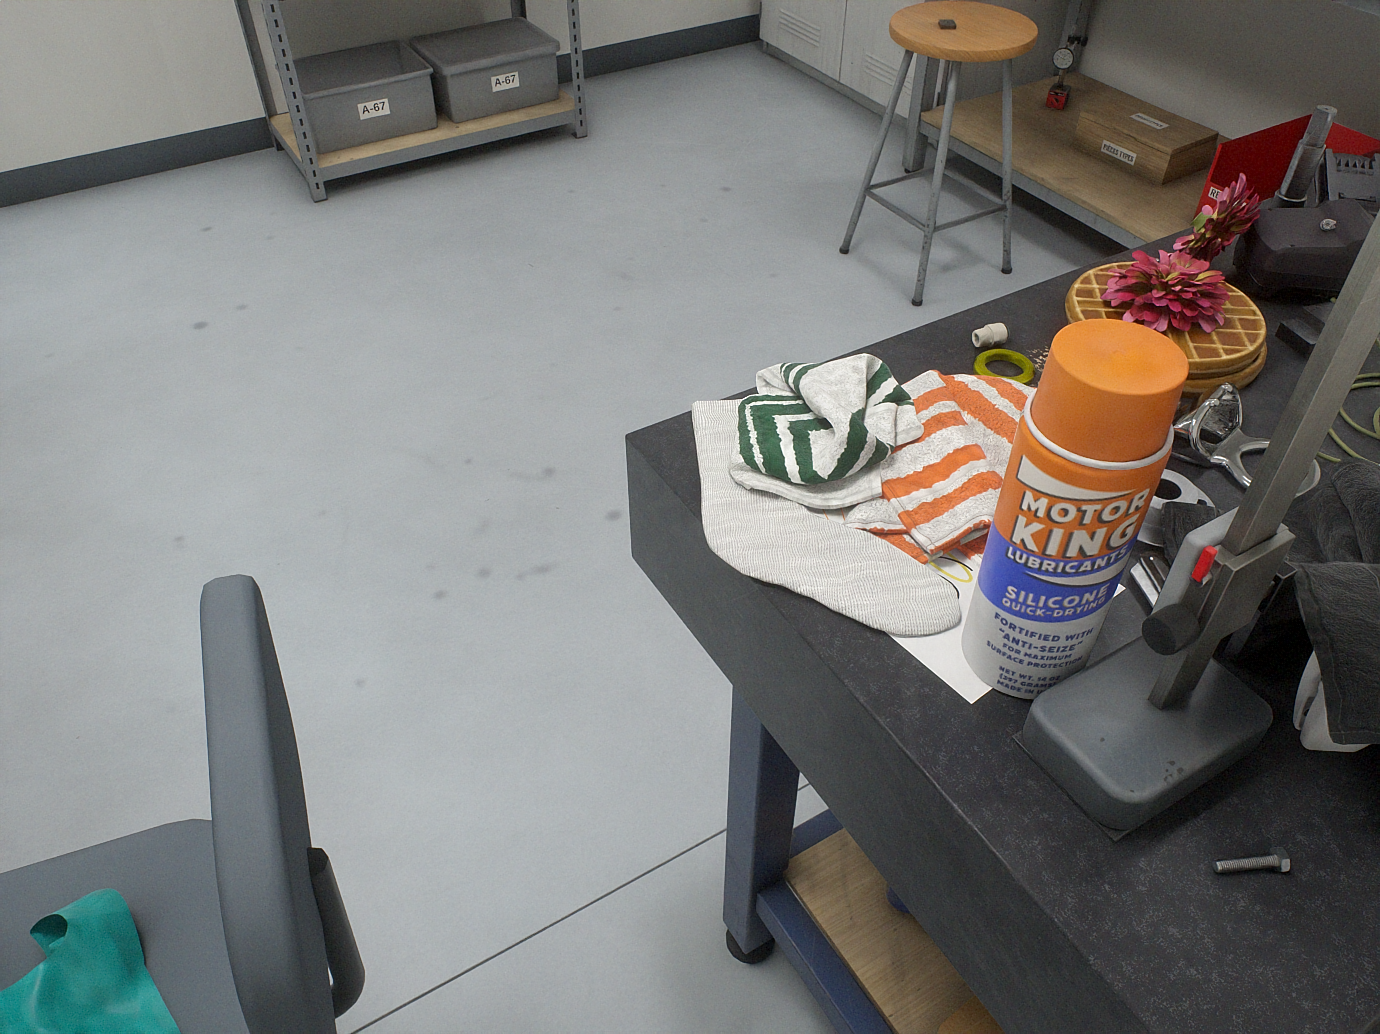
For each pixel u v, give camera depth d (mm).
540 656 1881
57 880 1014
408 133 3246
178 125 3236
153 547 2080
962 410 893
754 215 3080
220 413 2394
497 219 3061
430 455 2286
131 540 2095
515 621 1941
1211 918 592
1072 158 2903
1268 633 688
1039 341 1010
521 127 3336
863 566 774
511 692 1823
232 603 767
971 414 884
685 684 1836
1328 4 2688
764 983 1460
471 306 2721
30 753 1731
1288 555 795
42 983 893
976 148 2988
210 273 2841
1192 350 933
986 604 677
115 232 3006
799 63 3888
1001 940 650
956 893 679
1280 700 702
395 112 3187
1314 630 607
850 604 753
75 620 1942
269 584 2008
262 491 2201
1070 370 552
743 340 2609
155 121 3197
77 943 912
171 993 936
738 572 800
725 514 819
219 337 2617
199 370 2515
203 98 3228
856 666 723
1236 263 1088
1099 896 602
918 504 816
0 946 966
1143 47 3183
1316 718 646
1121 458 564
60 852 1602
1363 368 979
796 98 3708
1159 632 579
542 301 2739
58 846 1609
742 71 3891
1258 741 656
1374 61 2642
